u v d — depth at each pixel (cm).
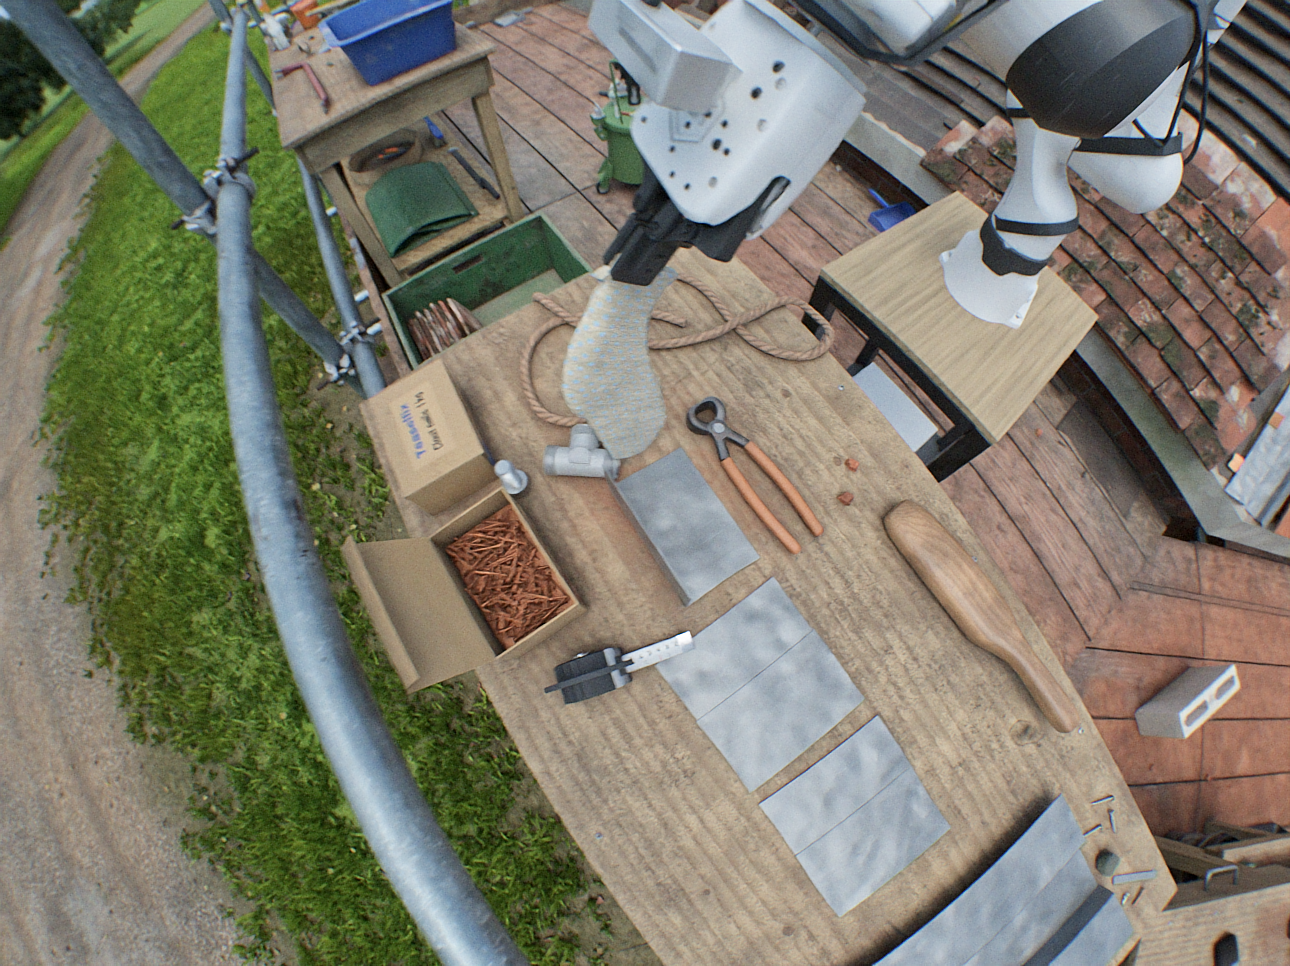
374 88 89.7
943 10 9.7
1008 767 43.9
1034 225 50.0
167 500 421.0
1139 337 107.9
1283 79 58.2
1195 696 93.7
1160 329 102.7
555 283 167.4
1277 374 79.5
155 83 1091.7
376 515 404.5
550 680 50.1
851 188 186.3
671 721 48.4
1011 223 52.9
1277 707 99.6
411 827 24.8
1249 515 92.6
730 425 59.4
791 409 59.9
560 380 62.3
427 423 52.5
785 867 42.4
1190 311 95.4
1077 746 43.7
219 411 457.2
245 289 41.1
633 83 140.9
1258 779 92.1
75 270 625.0
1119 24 10.7
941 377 63.9
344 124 91.1
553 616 48.4
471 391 62.4
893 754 45.6
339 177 103.0
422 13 78.7
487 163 199.7
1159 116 28.6
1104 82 12.9
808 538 54.4
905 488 55.9
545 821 319.7
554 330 65.1
